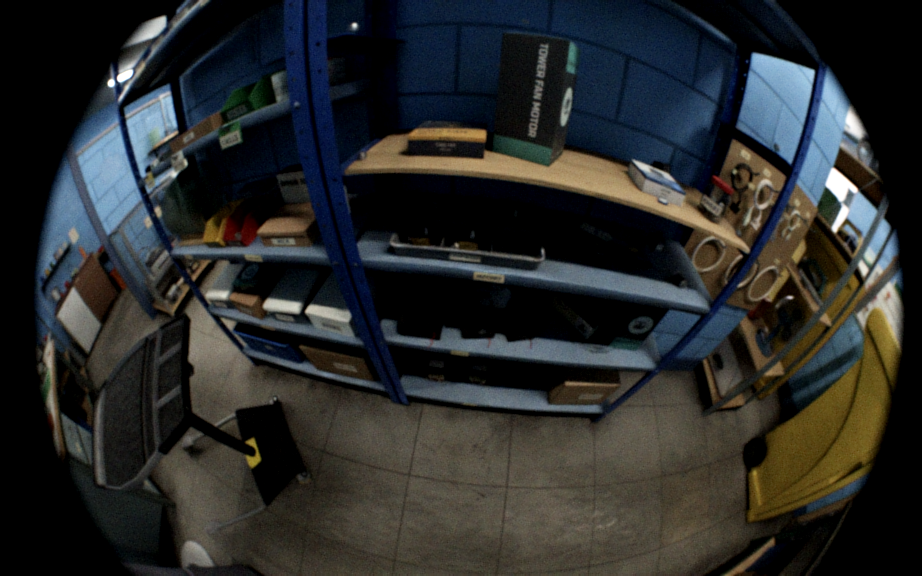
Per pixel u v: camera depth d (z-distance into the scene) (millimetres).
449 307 863
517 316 835
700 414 1140
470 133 409
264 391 1137
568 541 798
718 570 449
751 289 761
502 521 874
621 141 540
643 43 306
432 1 313
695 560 567
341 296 823
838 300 410
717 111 359
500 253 567
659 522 786
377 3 281
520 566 735
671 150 511
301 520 769
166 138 841
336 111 549
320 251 558
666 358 695
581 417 1178
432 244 576
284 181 606
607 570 672
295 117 303
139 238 980
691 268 614
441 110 555
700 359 1232
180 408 368
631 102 449
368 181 728
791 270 582
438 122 466
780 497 428
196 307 1434
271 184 637
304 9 152
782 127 247
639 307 642
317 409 1126
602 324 850
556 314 863
